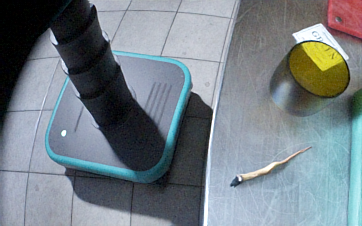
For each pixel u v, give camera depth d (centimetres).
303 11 38.4
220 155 32.3
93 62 44.9
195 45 114.3
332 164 38.3
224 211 32.1
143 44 103.2
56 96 83.8
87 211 91.6
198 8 114.7
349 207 38.0
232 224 32.4
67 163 70.7
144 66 83.1
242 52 34.0
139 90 82.5
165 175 99.2
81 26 32.7
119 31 97.2
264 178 34.4
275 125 35.4
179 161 110.2
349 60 41.0
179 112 89.1
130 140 81.1
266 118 34.9
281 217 34.9
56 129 67.8
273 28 36.1
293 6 37.7
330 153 38.3
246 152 33.6
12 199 72.1
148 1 102.8
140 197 102.4
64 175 86.9
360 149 37.0
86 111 73.5
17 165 73.9
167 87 87.0
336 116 39.1
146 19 103.1
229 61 33.3
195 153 113.3
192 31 113.6
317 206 37.0
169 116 87.2
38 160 80.2
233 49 33.5
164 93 86.5
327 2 40.5
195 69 114.2
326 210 37.5
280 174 35.2
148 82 83.9
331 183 38.0
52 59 80.6
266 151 34.7
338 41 40.5
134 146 81.7
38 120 79.5
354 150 38.3
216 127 32.3
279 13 36.6
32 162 78.5
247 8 34.6
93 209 92.9
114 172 78.7
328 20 39.3
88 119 74.0
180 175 110.2
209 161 32.9
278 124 35.5
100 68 48.4
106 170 77.4
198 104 114.5
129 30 99.5
